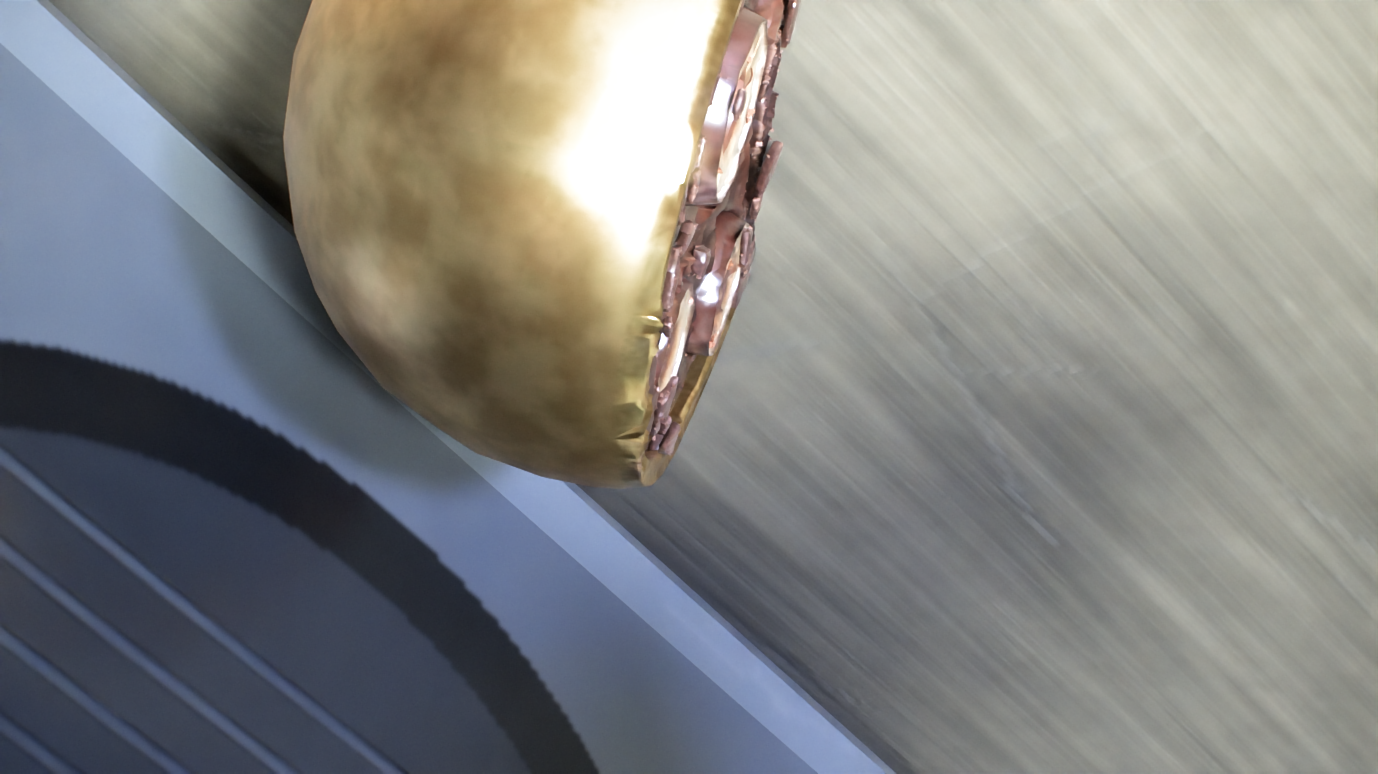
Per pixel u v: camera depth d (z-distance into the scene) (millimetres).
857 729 172
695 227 112
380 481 135
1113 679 160
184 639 123
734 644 153
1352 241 126
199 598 124
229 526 127
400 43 109
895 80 126
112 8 138
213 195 133
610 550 148
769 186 135
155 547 123
